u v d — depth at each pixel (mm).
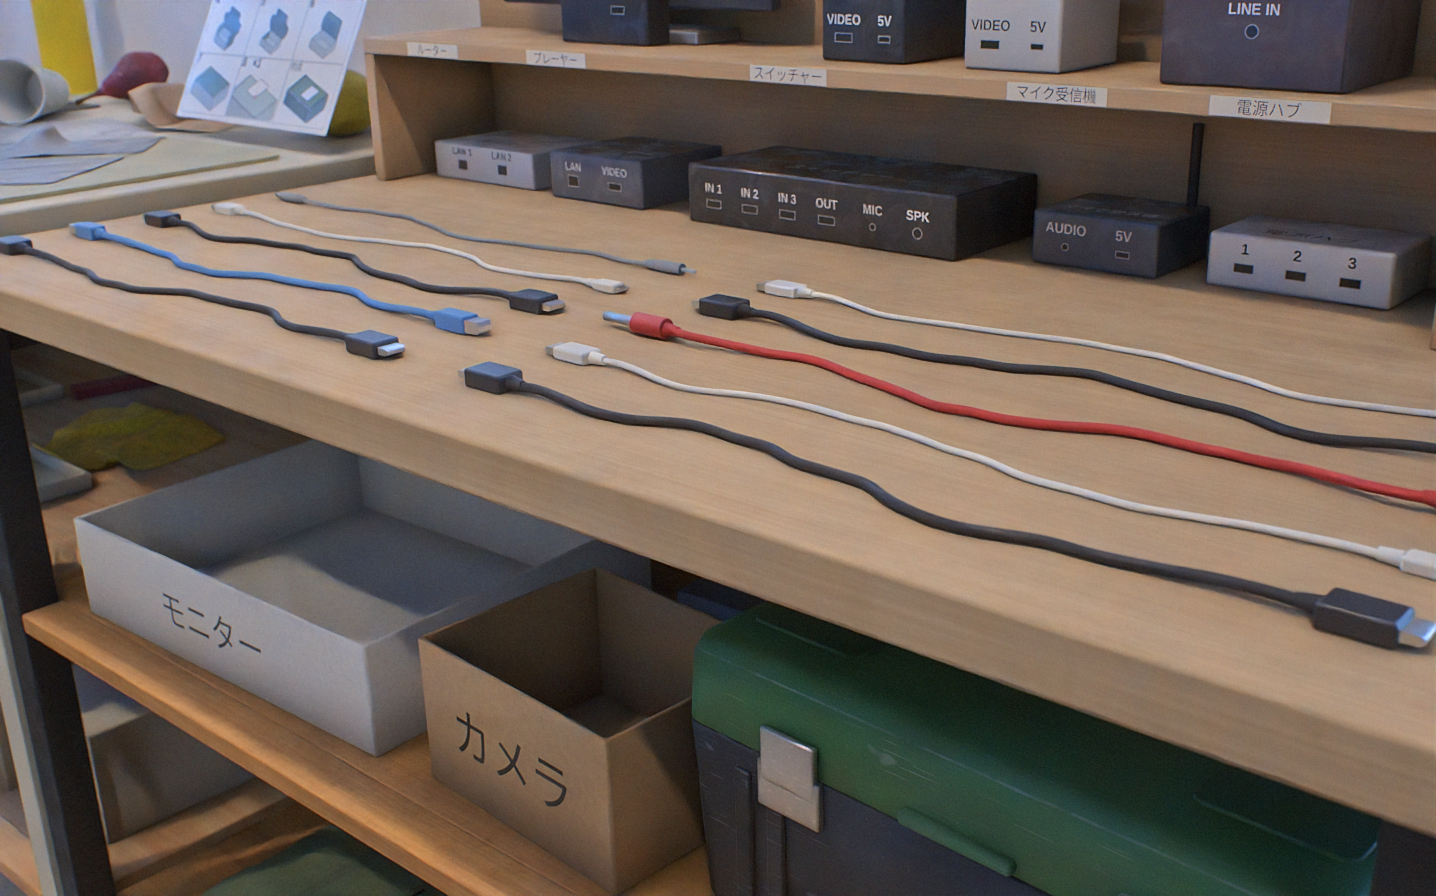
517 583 1157
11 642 1350
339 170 1526
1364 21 895
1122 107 964
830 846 824
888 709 778
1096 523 646
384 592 1333
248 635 1148
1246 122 1065
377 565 1389
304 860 1520
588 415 797
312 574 1373
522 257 1163
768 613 881
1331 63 894
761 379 851
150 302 1051
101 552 1269
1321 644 538
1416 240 983
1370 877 637
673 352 907
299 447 1452
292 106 1561
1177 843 666
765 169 1227
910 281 1064
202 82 1677
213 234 1245
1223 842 662
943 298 1017
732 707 850
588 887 932
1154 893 674
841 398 816
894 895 798
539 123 1553
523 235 1241
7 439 1275
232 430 1774
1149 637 545
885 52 1118
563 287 1068
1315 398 791
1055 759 729
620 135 1480
